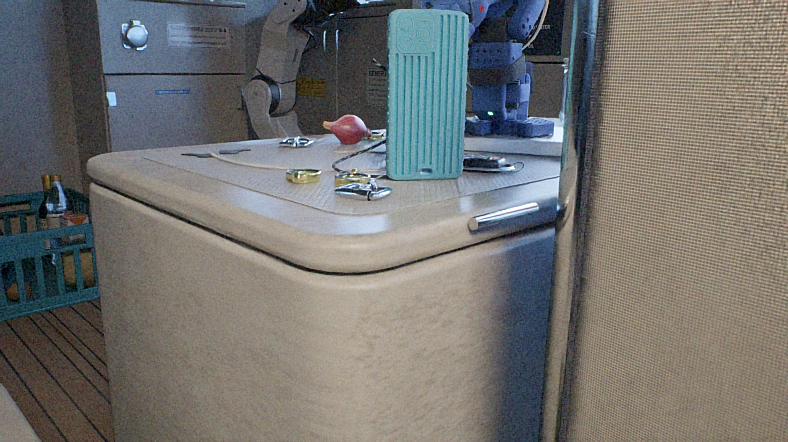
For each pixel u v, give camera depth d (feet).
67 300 6.082
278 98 7.315
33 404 4.372
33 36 7.373
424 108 1.716
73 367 4.901
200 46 7.608
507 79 2.199
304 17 6.959
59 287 6.014
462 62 1.700
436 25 1.658
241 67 8.037
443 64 1.688
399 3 2.021
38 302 5.903
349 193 1.499
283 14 6.941
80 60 7.349
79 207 7.552
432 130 1.726
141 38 6.994
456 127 1.739
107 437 4.006
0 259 5.615
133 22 6.915
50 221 6.994
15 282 6.169
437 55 1.678
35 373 4.799
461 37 1.691
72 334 5.482
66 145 7.844
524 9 2.172
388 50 1.658
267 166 1.907
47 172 7.752
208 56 7.703
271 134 7.415
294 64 7.422
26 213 7.677
